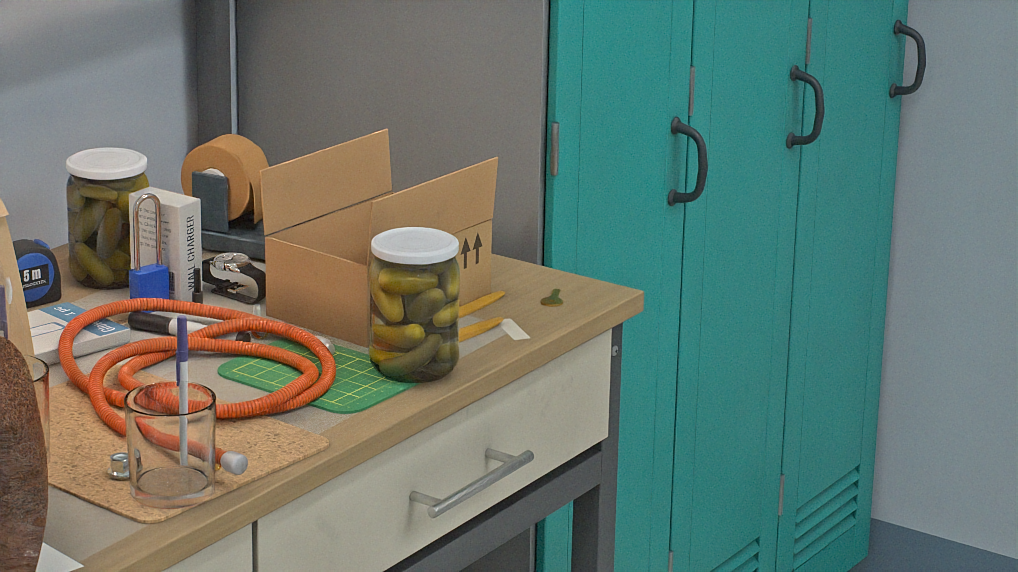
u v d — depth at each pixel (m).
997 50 3.563
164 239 2.733
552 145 2.889
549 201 2.920
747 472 3.474
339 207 2.779
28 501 2.109
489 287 2.789
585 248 2.995
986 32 3.564
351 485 2.442
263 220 2.691
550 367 2.702
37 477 2.104
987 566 3.797
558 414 2.736
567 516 3.090
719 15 3.145
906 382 3.789
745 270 3.345
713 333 3.307
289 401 2.475
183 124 3.061
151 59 2.990
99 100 2.931
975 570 3.811
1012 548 3.765
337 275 2.645
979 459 3.755
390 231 2.560
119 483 2.318
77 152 2.918
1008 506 3.750
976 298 3.686
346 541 2.454
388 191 2.839
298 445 2.405
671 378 3.236
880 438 3.840
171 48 3.015
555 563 3.090
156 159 3.034
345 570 2.463
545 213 2.928
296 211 2.726
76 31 2.876
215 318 2.688
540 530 3.059
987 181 3.626
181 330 2.294
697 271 3.234
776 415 3.510
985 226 3.647
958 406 3.751
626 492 3.202
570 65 2.883
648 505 3.258
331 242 2.779
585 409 2.782
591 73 2.925
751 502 3.504
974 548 3.801
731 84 3.207
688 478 3.332
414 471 2.527
